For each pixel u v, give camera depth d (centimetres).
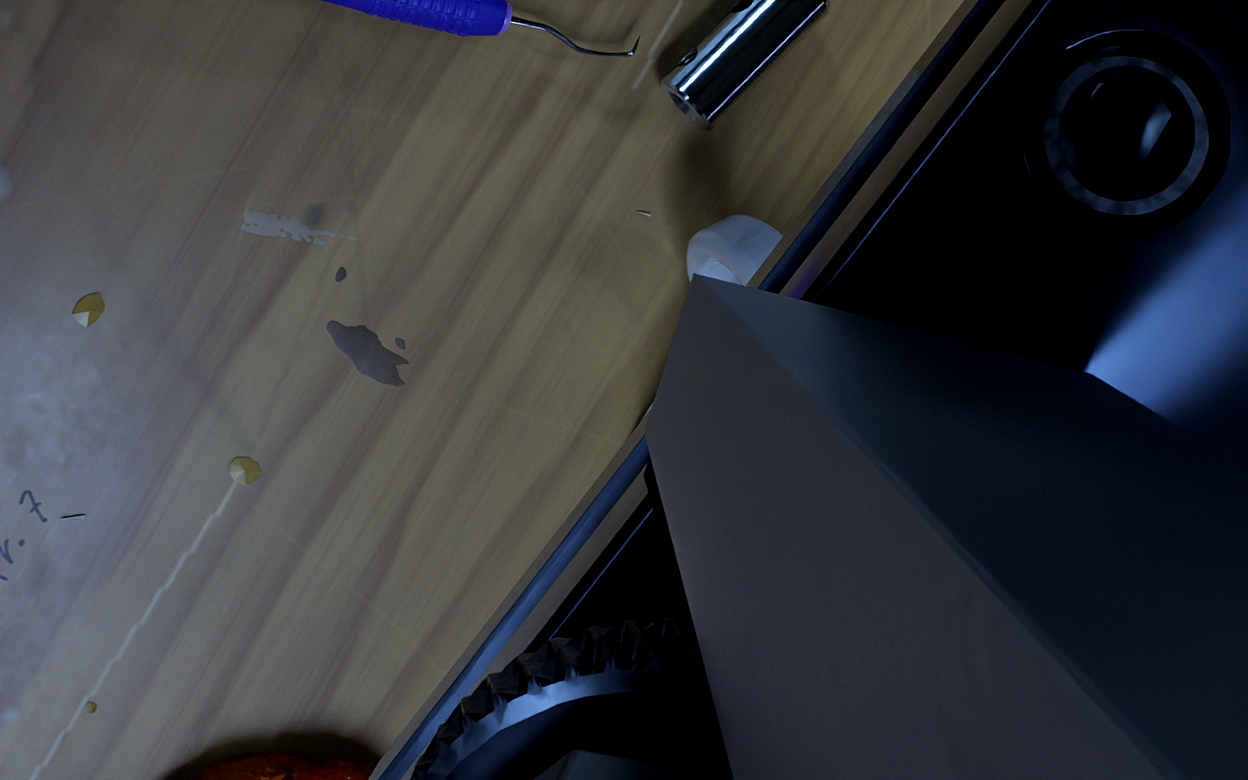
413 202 44.2
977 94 8.1
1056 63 8.0
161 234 42.5
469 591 47.2
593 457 47.4
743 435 6.5
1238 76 7.9
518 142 44.7
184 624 44.9
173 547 44.4
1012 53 8.0
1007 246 8.3
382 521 46.0
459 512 46.6
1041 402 7.0
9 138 40.8
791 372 6.2
